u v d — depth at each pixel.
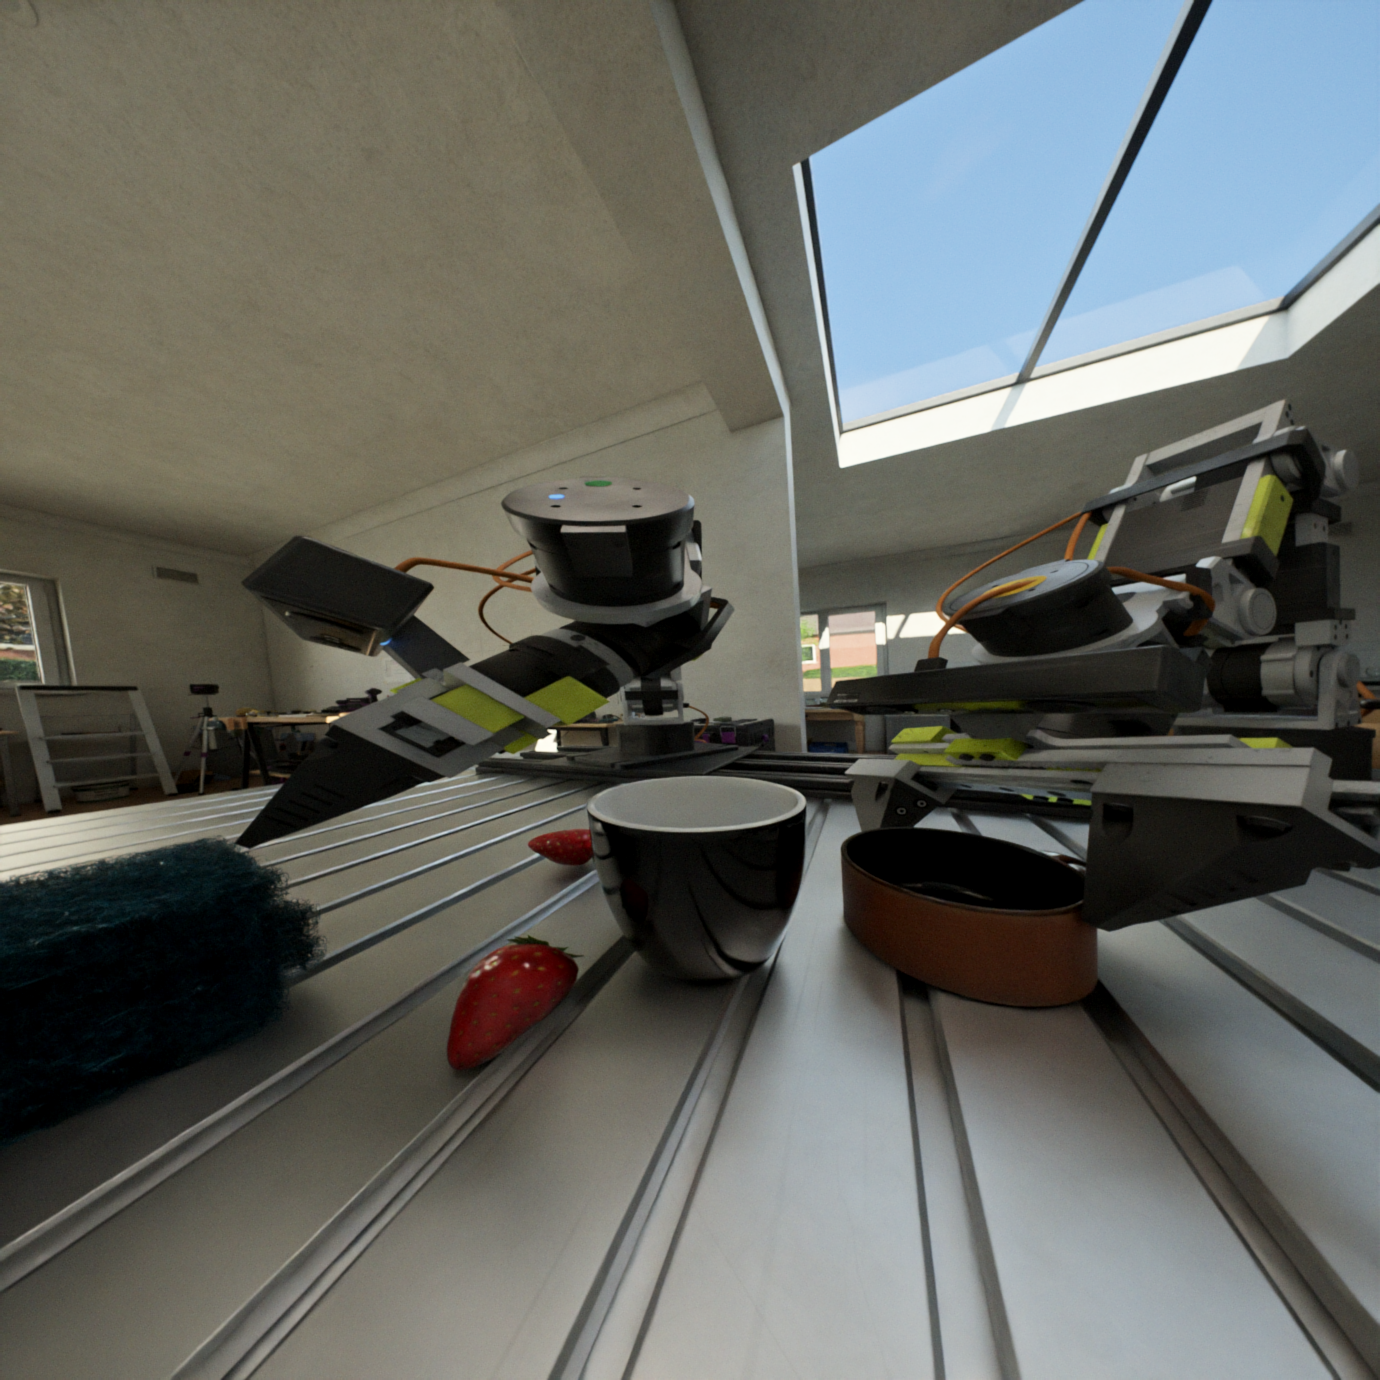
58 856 0.274
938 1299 0.069
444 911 0.189
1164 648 0.114
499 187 0.984
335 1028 0.122
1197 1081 0.099
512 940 0.141
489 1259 0.070
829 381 1.738
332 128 0.877
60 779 2.588
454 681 0.126
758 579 1.670
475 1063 0.105
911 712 0.191
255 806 0.401
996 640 0.201
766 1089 0.100
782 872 0.129
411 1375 0.058
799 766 0.466
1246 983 0.141
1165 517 0.260
